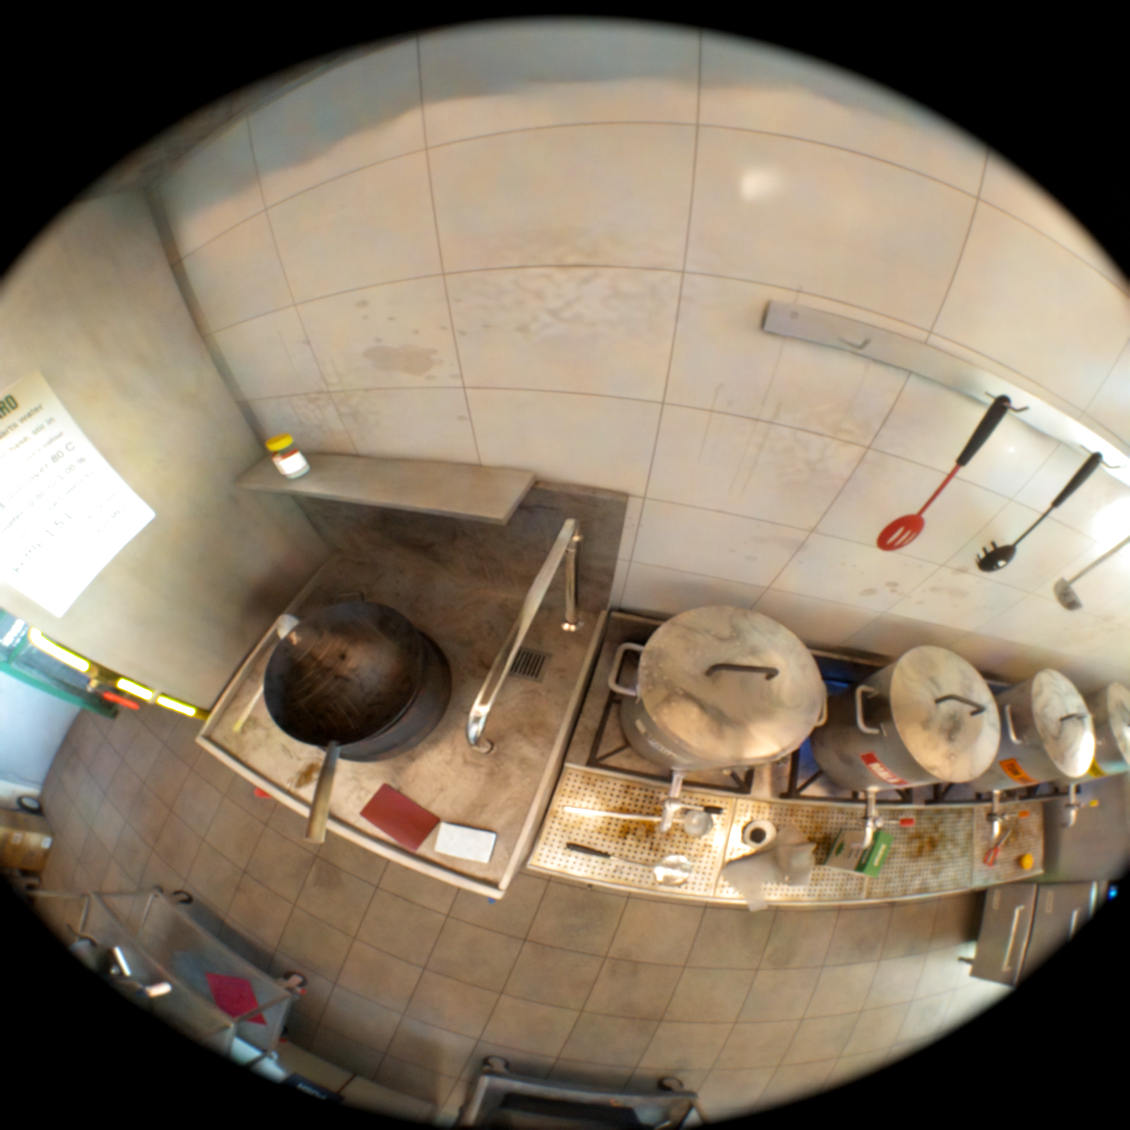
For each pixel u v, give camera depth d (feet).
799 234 0.714
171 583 1.861
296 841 3.407
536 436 1.855
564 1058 1.463
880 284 0.747
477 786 2.118
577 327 1.288
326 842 3.468
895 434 1.214
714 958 2.458
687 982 2.250
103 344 0.881
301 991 1.672
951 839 2.061
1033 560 1.317
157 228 0.732
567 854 2.551
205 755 4.048
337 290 1.255
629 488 1.998
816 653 2.684
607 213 0.837
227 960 1.584
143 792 3.345
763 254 0.827
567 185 0.758
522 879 3.349
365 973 2.213
